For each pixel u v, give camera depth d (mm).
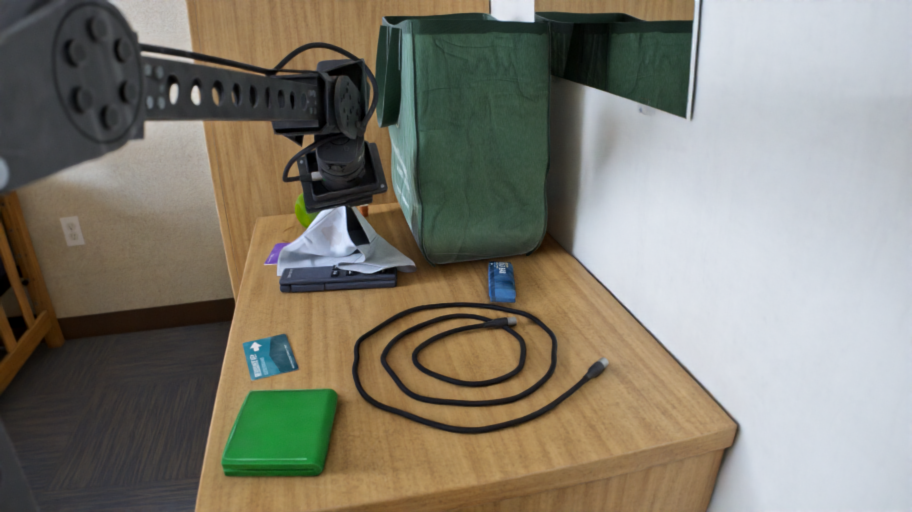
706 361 590
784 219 455
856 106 366
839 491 414
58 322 2137
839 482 414
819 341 428
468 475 496
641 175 681
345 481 492
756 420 514
